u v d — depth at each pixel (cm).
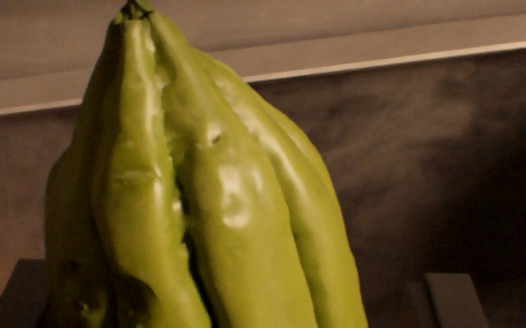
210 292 13.2
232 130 13.1
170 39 13.1
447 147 36.5
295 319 13.6
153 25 13.1
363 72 33.5
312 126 35.0
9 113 31.0
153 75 13.1
